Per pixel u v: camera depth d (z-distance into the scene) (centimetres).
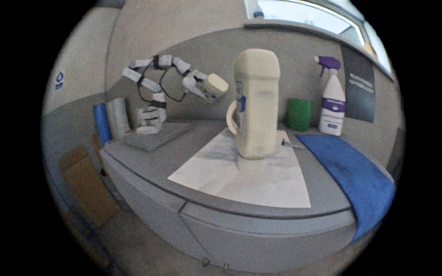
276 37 28.7
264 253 8.4
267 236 6.3
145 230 68.7
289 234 5.9
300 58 28.8
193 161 17.8
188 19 34.2
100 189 65.5
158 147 23.5
